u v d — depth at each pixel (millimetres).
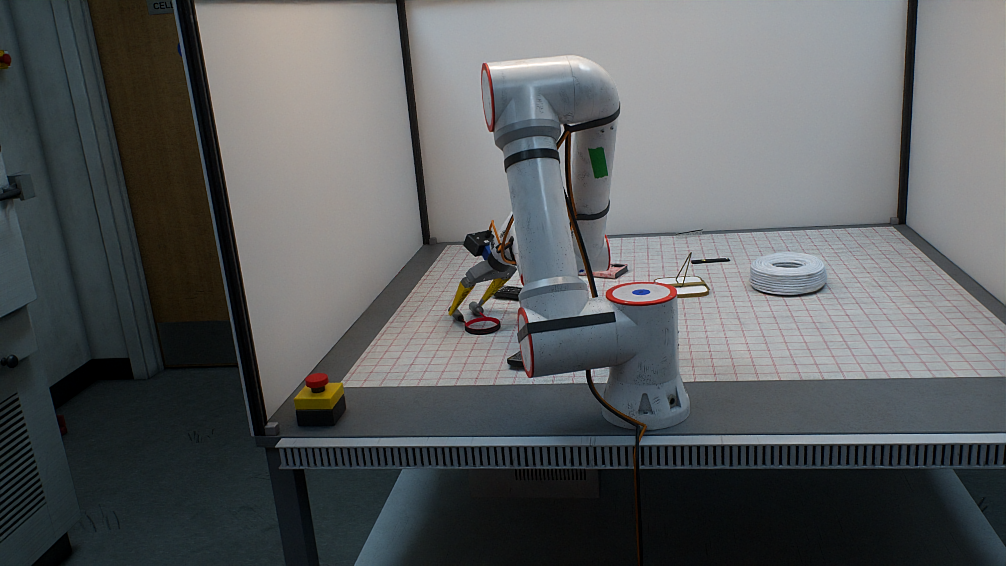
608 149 1584
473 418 1523
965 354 1612
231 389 3630
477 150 2640
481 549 1993
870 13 2375
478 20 2526
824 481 2150
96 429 3357
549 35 2511
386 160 2372
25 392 2325
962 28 2019
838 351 1672
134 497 2829
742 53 2451
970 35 1972
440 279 2351
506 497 2197
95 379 3846
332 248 1939
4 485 2243
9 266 2185
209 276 3758
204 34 1400
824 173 2517
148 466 3028
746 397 1516
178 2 1316
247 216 1529
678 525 2021
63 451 2470
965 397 1449
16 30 3429
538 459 1426
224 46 1466
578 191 1654
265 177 1608
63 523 2457
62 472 2462
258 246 1569
